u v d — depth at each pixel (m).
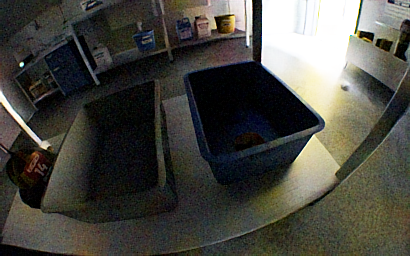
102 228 0.334
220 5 1.906
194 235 0.319
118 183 0.439
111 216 0.308
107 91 1.534
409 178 0.400
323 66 1.342
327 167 0.382
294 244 0.423
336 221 0.432
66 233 0.309
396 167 0.475
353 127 0.742
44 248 0.256
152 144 0.544
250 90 0.641
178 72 1.549
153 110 0.634
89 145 0.500
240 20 2.119
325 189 0.338
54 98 1.865
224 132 0.541
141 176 0.452
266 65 1.434
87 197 0.391
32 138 0.597
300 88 1.094
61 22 1.381
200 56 1.811
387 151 0.559
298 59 1.494
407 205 0.326
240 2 1.919
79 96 1.628
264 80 0.524
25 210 0.346
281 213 0.324
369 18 1.004
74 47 1.430
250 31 2.276
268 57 1.580
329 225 0.432
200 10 1.904
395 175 0.450
